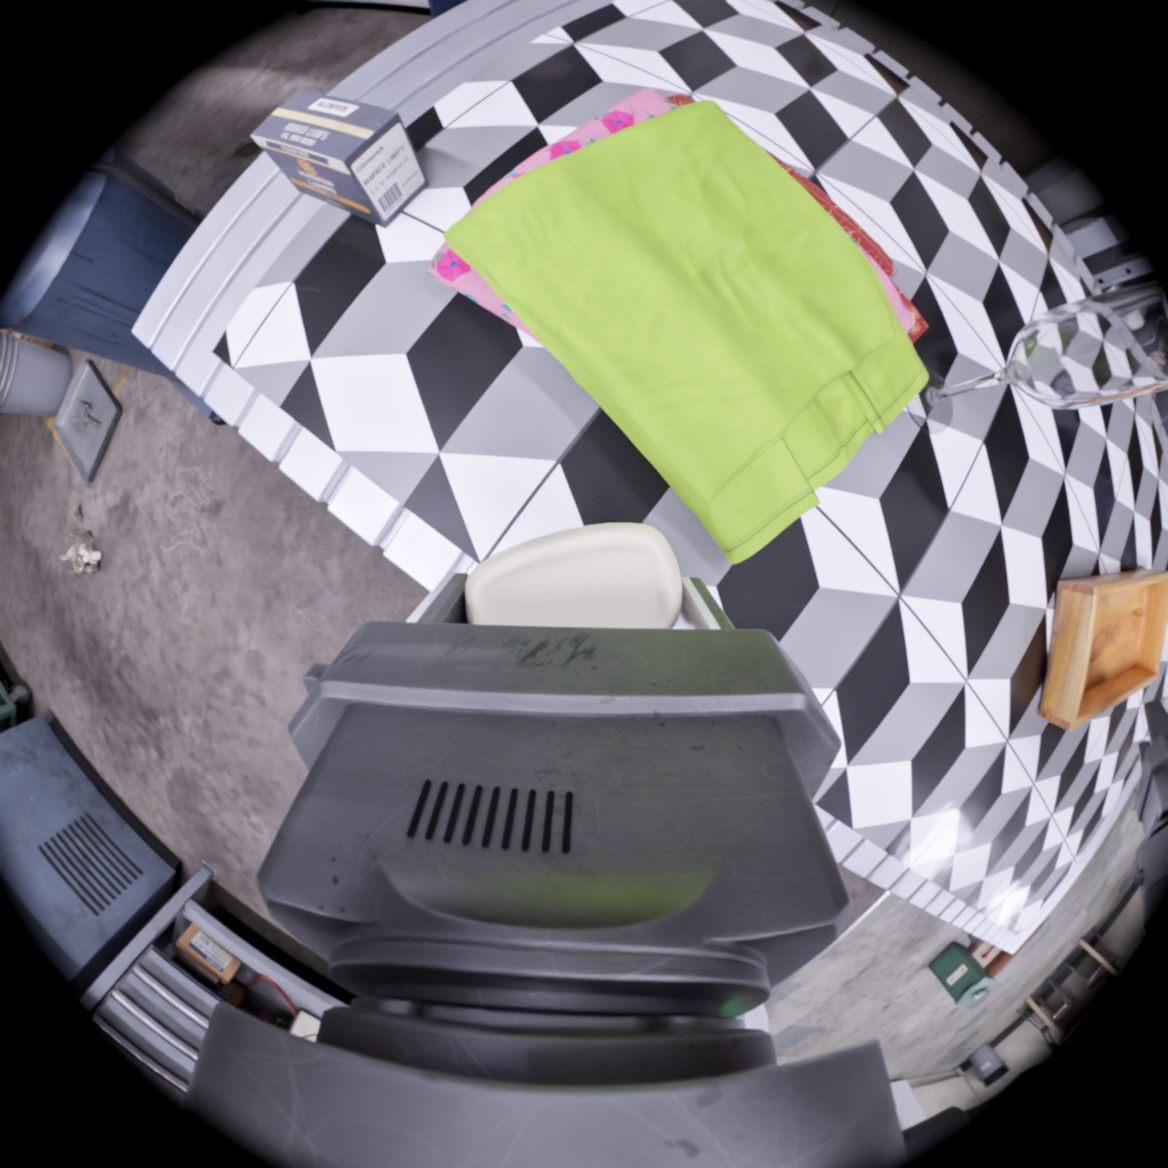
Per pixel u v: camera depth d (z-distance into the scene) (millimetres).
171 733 1072
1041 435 274
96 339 440
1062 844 367
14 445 855
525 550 134
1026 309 254
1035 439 275
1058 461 279
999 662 305
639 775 62
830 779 311
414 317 250
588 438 267
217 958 922
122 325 463
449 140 225
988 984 1113
